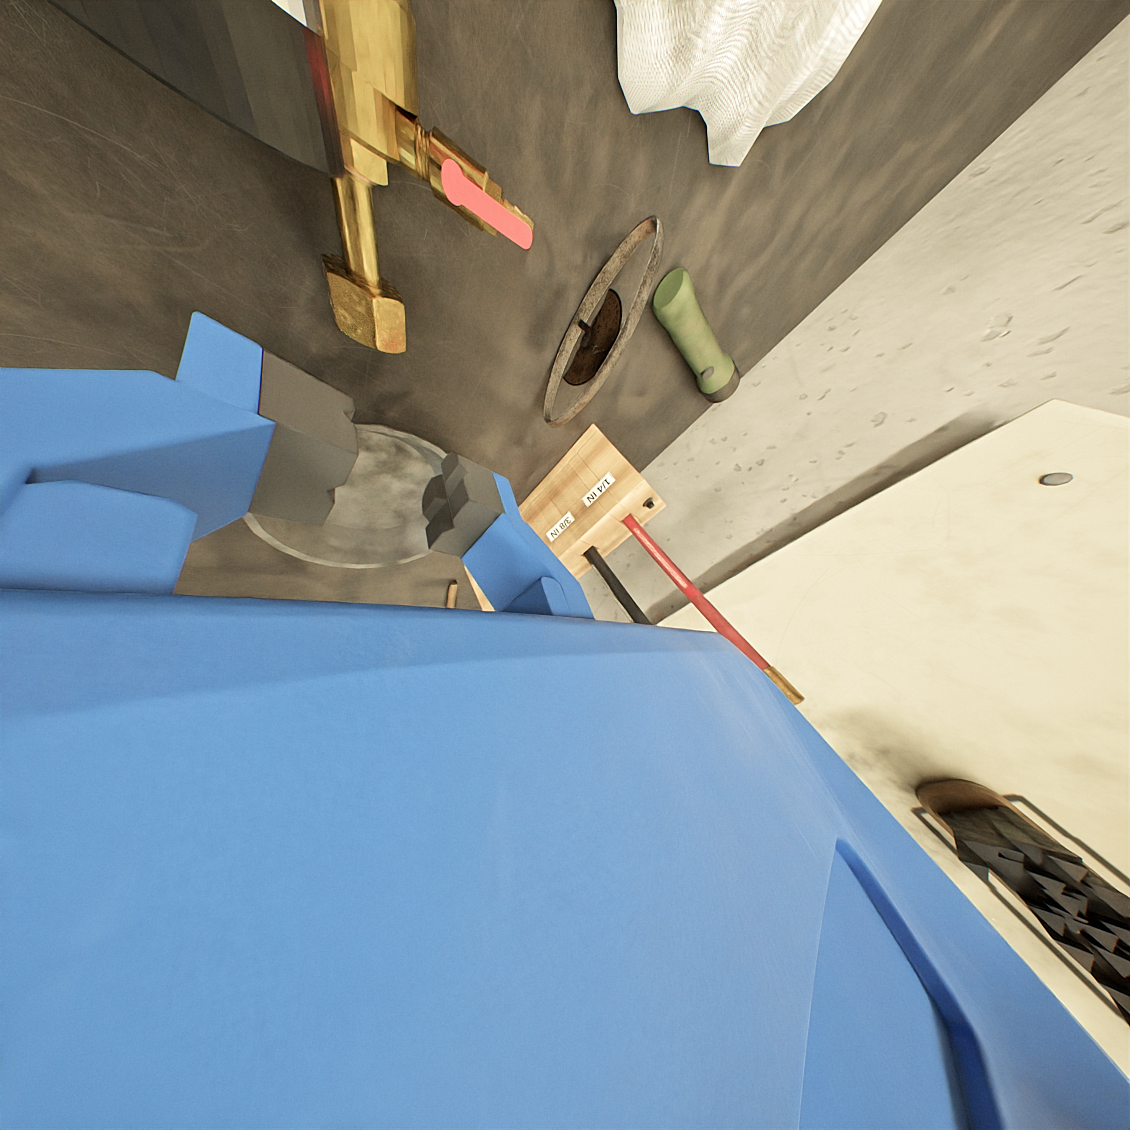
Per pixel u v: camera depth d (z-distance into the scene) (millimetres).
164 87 150
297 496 51
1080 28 322
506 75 177
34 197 156
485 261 212
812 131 264
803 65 214
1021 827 256
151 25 82
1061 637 285
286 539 250
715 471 452
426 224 192
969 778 296
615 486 322
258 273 182
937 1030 54
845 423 391
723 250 287
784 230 304
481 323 232
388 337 181
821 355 414
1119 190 342
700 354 320
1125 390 318
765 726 73
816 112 257
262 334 196
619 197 226
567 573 68
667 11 176
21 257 164
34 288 169
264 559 302
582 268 240
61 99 147
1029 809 284
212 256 175
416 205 187
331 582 358
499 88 178
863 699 324
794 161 270
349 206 155
